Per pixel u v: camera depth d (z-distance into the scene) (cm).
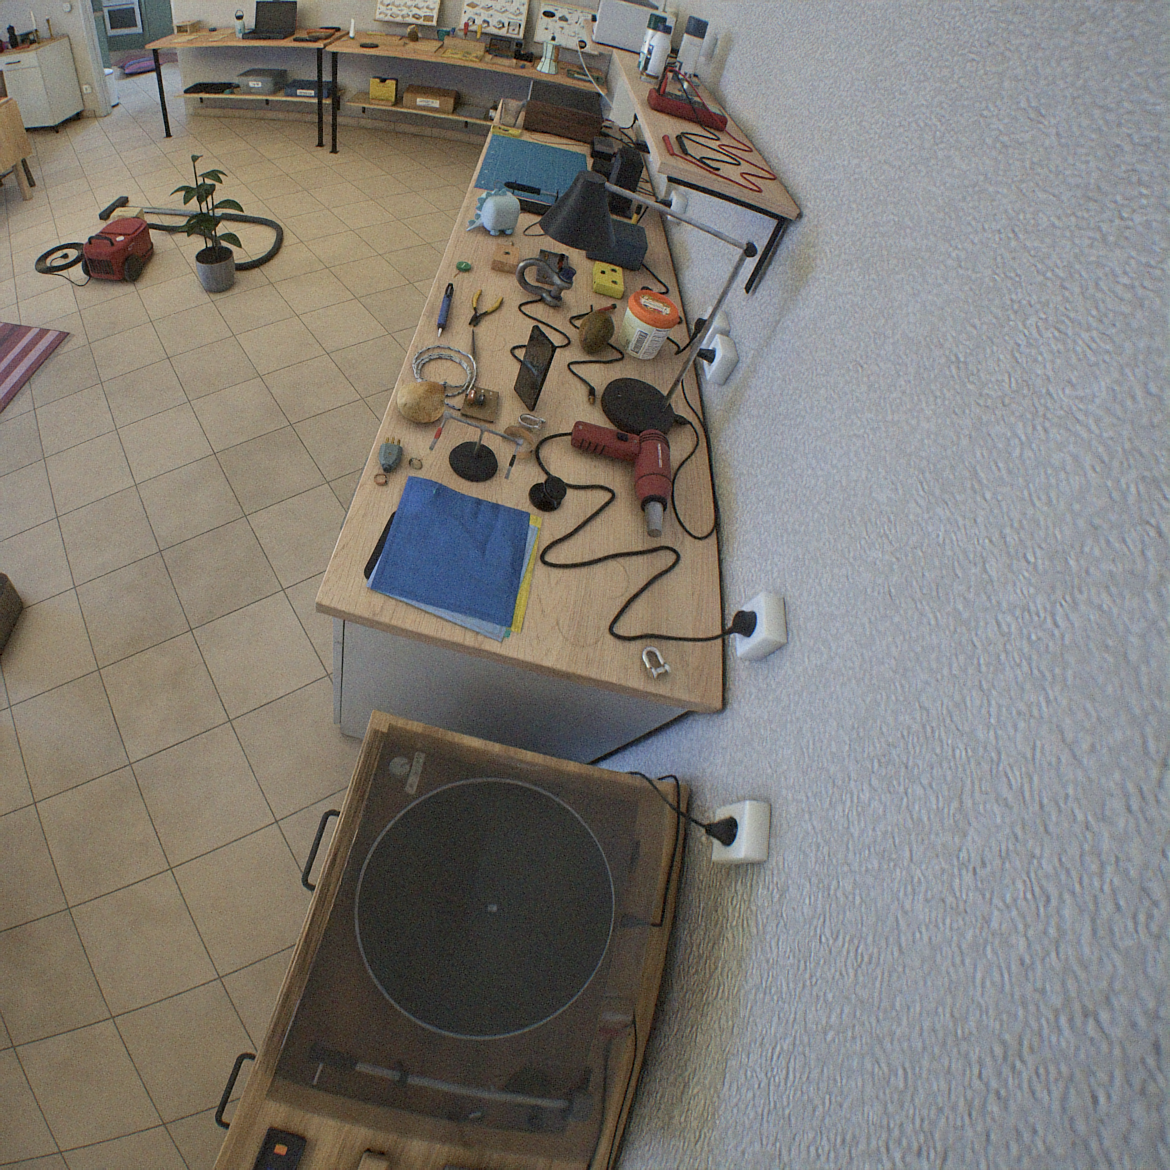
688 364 89.6
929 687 35.1
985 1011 16.9
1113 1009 9.8
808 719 51.8
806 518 62.8
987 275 32.8
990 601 30.3
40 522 189.7
